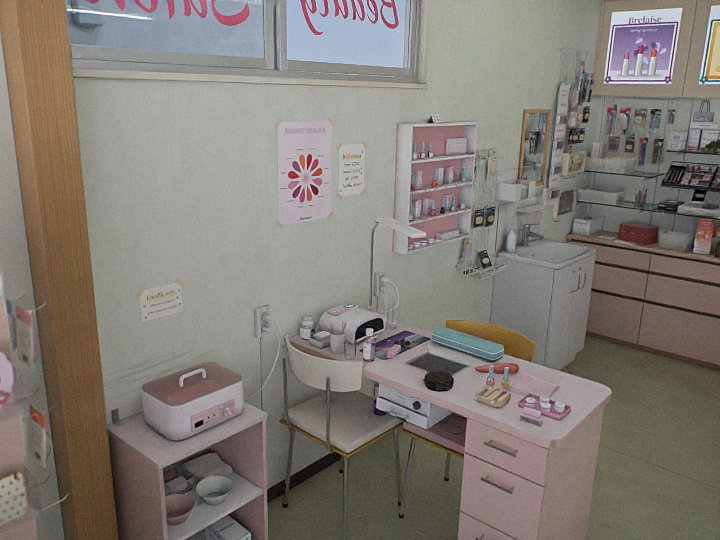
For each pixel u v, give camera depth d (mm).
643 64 4259
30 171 1656
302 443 2852
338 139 2640
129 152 1948
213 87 2130
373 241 2824
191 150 2113
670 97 4356
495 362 2427
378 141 2839
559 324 3832
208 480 2220
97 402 1911
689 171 4257
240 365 2472
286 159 2439
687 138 4336
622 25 4299
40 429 1397
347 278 2863
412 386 2213
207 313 2299
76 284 1788
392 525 2617
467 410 2062
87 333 1842
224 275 2324
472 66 3295
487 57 3388
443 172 3269
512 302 3876
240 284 2391
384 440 3260
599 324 4651
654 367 4219
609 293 4601
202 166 2159
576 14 4095
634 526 2642
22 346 1359
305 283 2660
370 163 2827
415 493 2831
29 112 1605
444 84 3137
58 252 1731
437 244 3215
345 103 2629
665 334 4352
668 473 3023
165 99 2005
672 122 4318
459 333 2563
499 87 3543
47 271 1719
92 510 1971
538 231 4292
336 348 2471
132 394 2126
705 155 4283
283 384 2486
